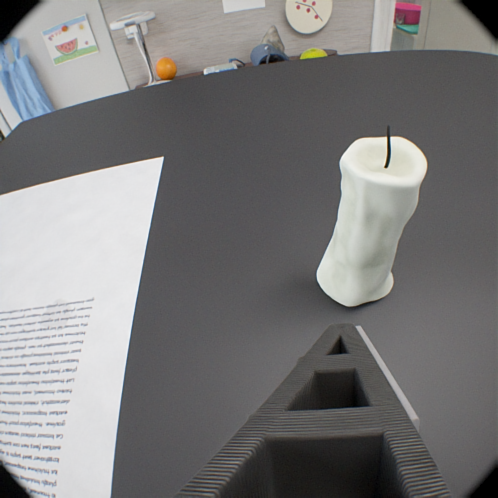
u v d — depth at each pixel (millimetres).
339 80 519
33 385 203
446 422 157
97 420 183
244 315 224
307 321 214
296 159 357
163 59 946
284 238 272
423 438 154
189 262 267
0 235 338
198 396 188
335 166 338
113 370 206
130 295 250
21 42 932
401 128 381
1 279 284
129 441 173
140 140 449
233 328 218
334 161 345
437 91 456
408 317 205
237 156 378
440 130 369
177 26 916
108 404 190
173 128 461
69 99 1151
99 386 199
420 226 261
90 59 1052
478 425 151
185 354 209
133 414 184
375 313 211
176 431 175
